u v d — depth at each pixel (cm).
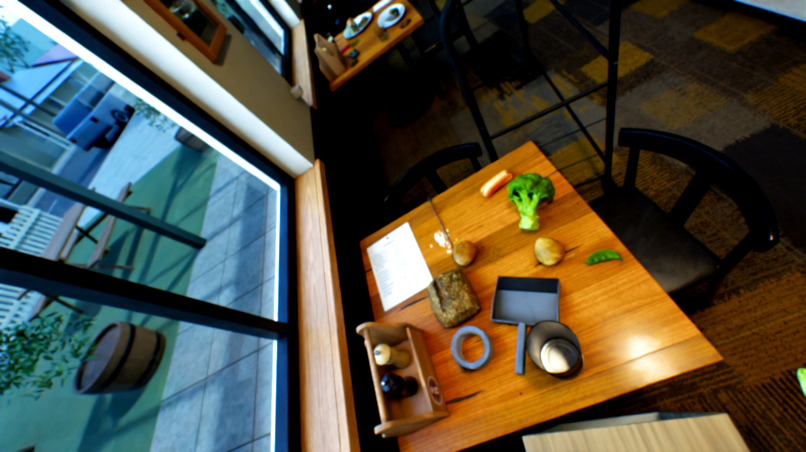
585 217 88.1
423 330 96.3
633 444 60.3
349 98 297.0
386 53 273.6
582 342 74.5
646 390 118.5
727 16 174.4
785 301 111.5
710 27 176.3
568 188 94.8
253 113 121.3
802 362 103.0
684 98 164.5
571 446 64.6
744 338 112.2
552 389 73.0
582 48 216.8
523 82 229.8
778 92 144.0
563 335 72.6
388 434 73.0
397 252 116.3
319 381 87.0
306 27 272.8
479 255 99.0
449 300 87.4
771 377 104.8
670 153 89.8
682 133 156.5
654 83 177.1
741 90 152.3
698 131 153.2
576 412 125.7
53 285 55.2
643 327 70.1
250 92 126.3
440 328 93.9
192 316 74.1
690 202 92.4
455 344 84.9
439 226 112.5
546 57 230.2
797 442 96.1
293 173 146.7
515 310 85.2
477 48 239.4
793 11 146.5
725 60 163.2
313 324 98.3
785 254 117.2
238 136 125.7
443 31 87.8
